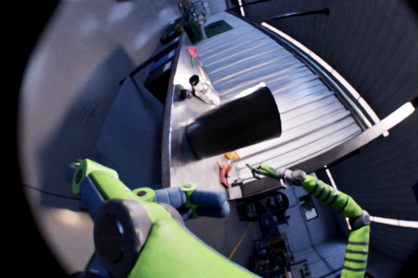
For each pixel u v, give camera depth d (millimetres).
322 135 866
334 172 4869
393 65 1216
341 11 1704
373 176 2511
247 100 340
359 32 1617
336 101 954
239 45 1828
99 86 723
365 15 1230
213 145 381
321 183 453
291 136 927
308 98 1054
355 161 3302
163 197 65
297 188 6791
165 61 1457
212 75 1603
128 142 790
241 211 3269
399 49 939
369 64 1788
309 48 3679
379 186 2268
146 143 985
